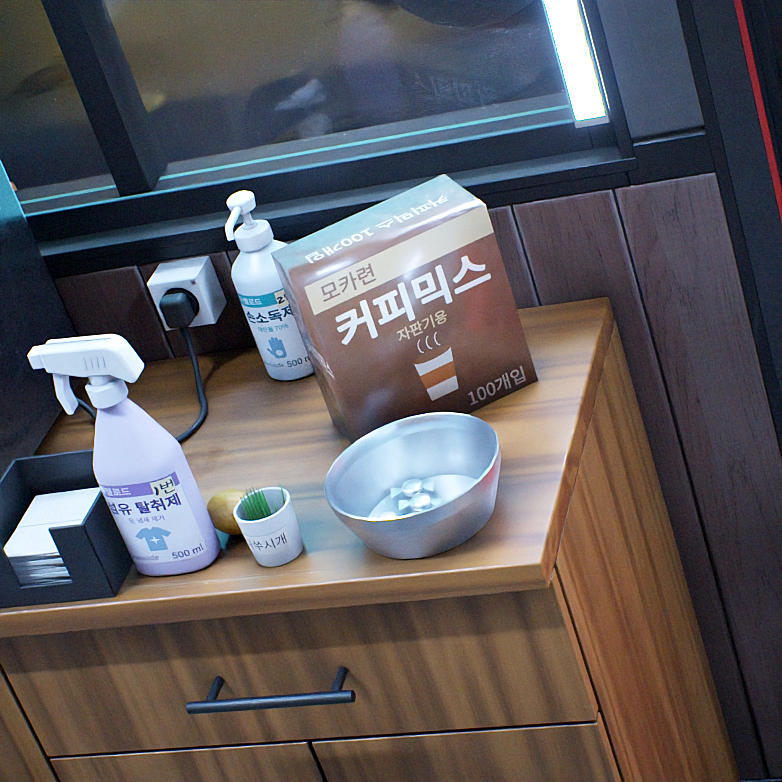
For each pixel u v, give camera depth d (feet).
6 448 6.627
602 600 6.078
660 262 6.555
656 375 6.809
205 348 7.176
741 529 7.099
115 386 5.679
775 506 7.009
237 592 5.804
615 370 6.618
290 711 6.125
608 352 6.555
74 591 5.989
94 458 5.825
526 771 6.044
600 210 6.495
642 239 6.521
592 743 5.916
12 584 6.031
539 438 6.029
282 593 5.764
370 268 5.939
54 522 6.120
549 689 5.832
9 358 6.716
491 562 5.552
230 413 6.735
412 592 5.649
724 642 7.411
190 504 5.856
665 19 6.071
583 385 6.218
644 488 6.811
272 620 5.924
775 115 6.459
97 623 6.002
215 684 6.075
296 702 5.894
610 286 6.650
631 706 6.260
